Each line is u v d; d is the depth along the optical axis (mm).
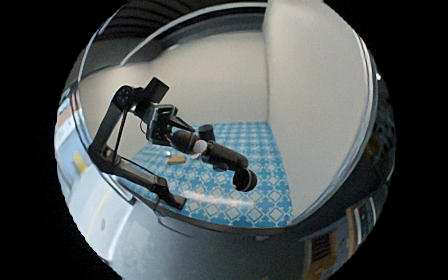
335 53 72
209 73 903
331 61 98
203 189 494
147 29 686
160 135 252
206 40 698
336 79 107
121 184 516
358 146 69
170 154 748
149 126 216
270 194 419
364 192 475
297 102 343
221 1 504
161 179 391
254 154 669
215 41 698
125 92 173
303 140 317
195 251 701
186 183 533
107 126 175
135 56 968
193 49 765
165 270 386
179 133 217
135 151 855
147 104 229
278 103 626
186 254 654
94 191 1100
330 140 167
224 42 696
